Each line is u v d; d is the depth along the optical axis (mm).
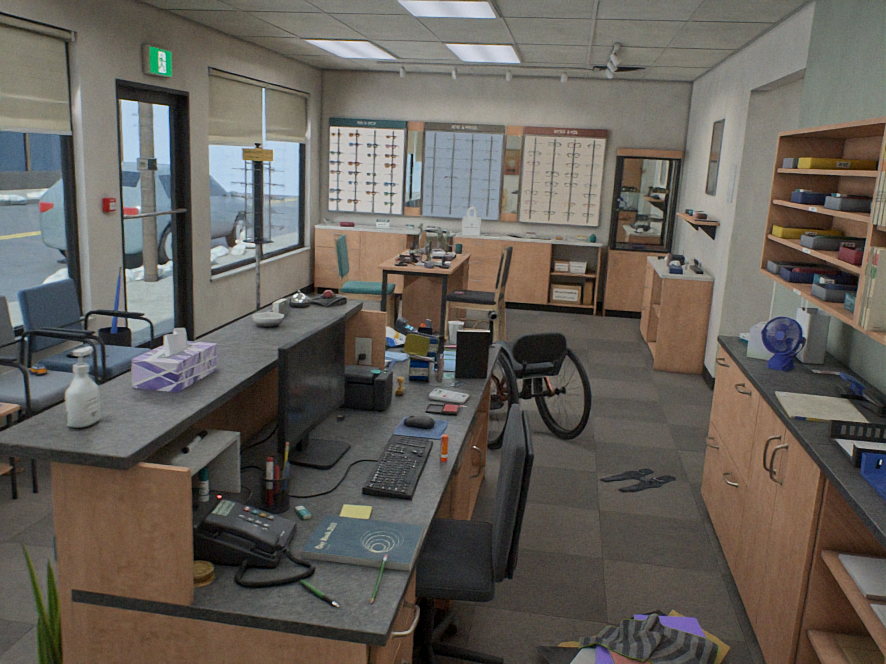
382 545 1899
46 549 3288
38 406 3756
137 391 1968
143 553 1635
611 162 8910
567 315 8873
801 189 3445
